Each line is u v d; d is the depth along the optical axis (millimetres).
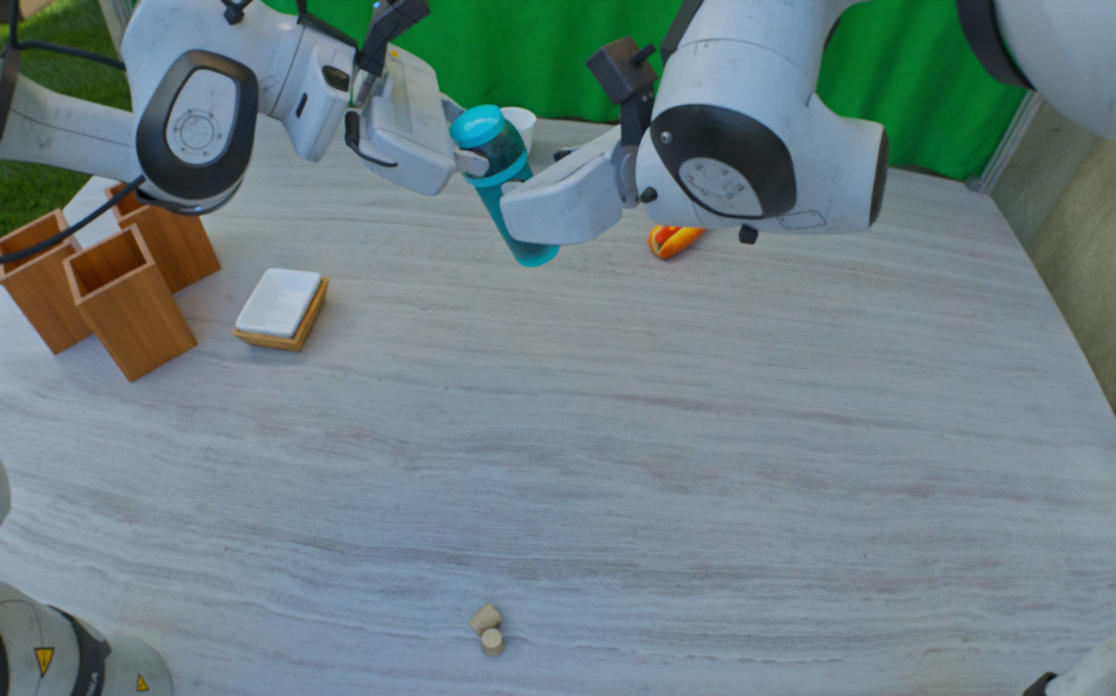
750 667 583
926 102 1107
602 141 550
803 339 875
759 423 776
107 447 680
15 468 645
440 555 640
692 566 651
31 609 369
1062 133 1148
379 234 957
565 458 726
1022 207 1318
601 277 925
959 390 835
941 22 970
